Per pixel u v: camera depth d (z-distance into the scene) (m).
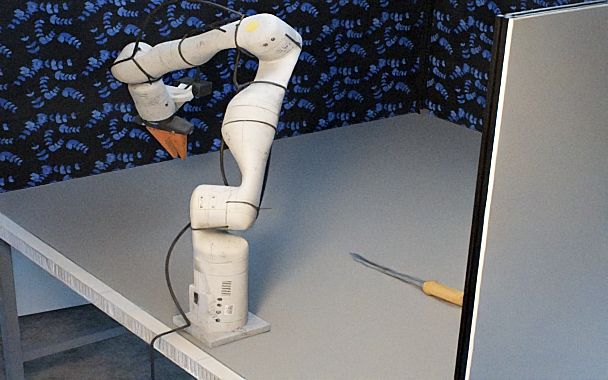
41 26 2.684
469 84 3.293
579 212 1.534
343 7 3.156
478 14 3.188
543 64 1.370
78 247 2.526
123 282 2.370
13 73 2.695
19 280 3.432
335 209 2.755
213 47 2.243
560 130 1.440
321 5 3.111
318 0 3.098
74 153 2.878
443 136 3.274
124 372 3.279
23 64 2.699
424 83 3.426
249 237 2.593
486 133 1.394
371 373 2.051
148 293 2.326
